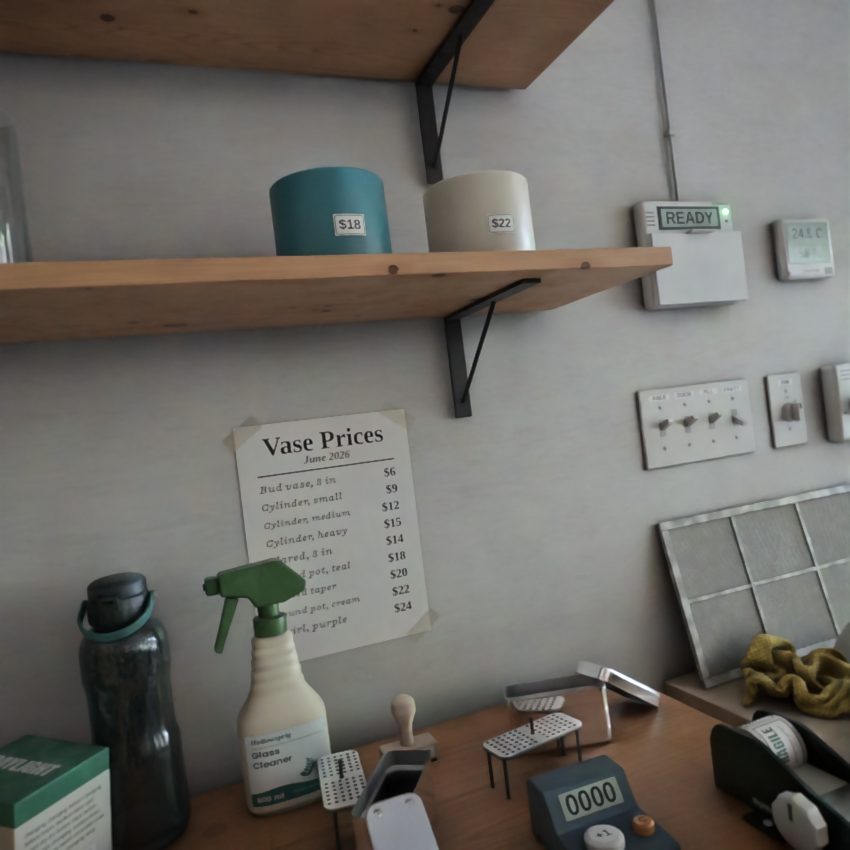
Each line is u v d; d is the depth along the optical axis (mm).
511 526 910
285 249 650
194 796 739
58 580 717
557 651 928
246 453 790
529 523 920
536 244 941
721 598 990
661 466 995
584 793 576
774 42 1117
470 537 888
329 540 820
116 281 519
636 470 986
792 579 1040
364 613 832
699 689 943
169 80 776
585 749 737
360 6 702
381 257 596
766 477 1075
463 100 909
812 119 1142
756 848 548
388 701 840
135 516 746
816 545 1074
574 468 949
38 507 713
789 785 558
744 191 1081
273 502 798
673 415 1006
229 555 780
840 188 1159
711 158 1060
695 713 789
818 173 1142
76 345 732
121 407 745
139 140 762
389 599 844
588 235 972
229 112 799
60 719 713
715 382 1038
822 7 1161
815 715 825
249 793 682
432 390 877
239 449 787
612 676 763
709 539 1012
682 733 746
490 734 799
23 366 713
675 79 1040
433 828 628
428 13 729
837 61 1169
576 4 745
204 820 688
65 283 506
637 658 974
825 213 1144
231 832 661
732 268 1019
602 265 679
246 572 692
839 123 1165
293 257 568
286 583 706
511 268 642
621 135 1000
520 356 925
